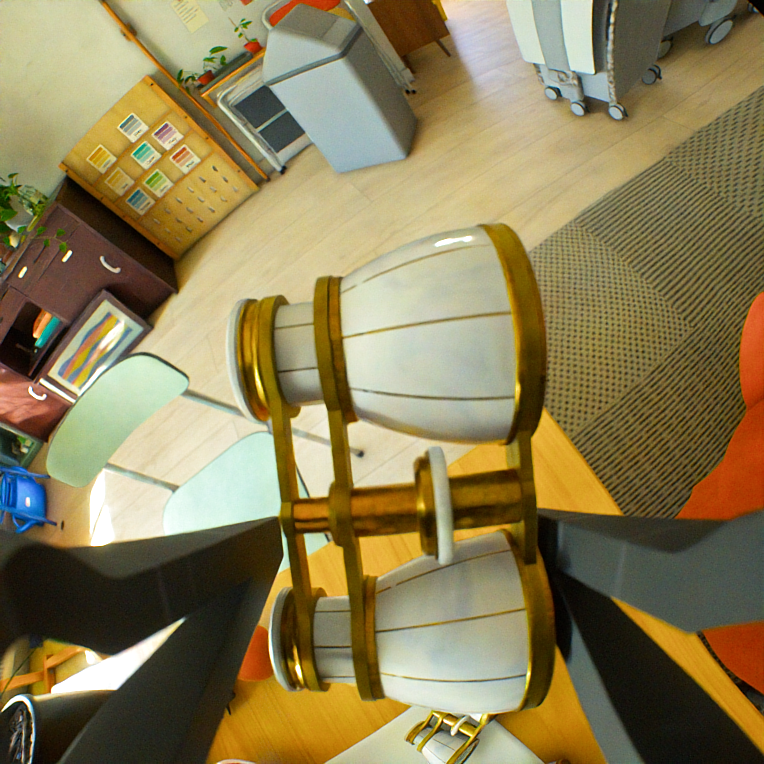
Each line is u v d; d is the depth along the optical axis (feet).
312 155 6.841
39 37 3.805
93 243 5.442
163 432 5.705
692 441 2.835
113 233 5.828
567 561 0.218
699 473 2.711
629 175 3.985
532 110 5.064
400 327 0.221
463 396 0.222
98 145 4.968
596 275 3.772
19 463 7.818
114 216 6.177
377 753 0.940
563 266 3.970
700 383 2.948
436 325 0.215
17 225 5.270
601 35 3.384
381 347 0.226
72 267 5.507
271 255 6.096
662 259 3.480
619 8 3.118
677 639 0.744
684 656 0.719
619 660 0.166
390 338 0.224
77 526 6.041
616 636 0.182
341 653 0.243
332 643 0.247
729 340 2.894
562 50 3.637
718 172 3.405
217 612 0.225
